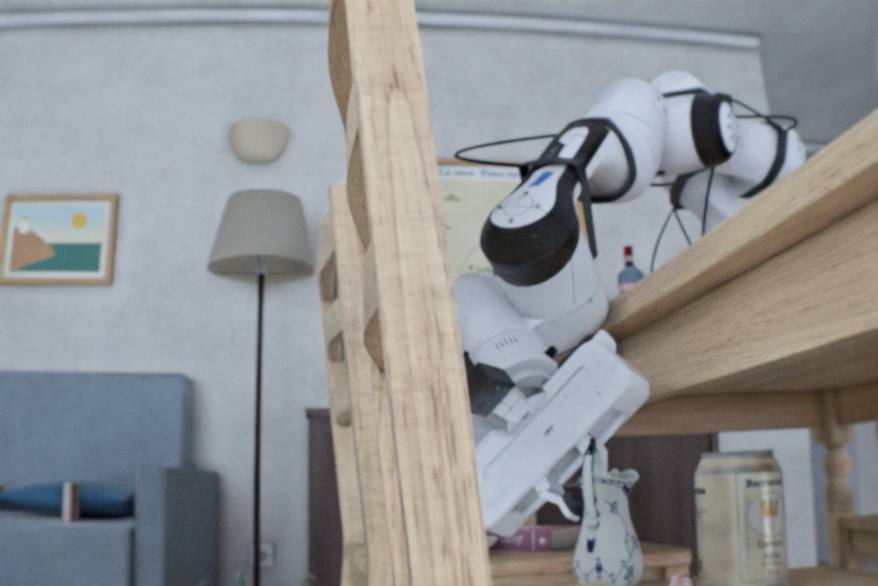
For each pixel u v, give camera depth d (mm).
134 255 3056
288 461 2924
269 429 2946
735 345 668
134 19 3241
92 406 2695
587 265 801
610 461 2607
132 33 3273
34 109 3164
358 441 1004
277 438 2940
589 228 845
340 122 3244
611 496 638
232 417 2945
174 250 3072
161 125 3186
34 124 3149
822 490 4316
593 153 857
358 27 403
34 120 3153
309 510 2494
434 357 366
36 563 1912
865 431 4252
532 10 3327
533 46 3394
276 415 2959
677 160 1062
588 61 3399
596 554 615
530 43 3397
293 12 3286
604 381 688
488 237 790
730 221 598
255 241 2621
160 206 3108
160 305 3020
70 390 2703
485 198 3198
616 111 961
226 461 2907
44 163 3114
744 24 3370
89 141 3149
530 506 730
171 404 2722
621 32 3394
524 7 3306
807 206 492
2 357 2926
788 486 3037
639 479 2600
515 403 727
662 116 987
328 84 3280
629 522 641
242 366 2991
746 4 3216
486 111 3304
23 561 1910
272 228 2654
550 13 3347
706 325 726
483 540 348
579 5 3281
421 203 382
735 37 3433
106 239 3047
